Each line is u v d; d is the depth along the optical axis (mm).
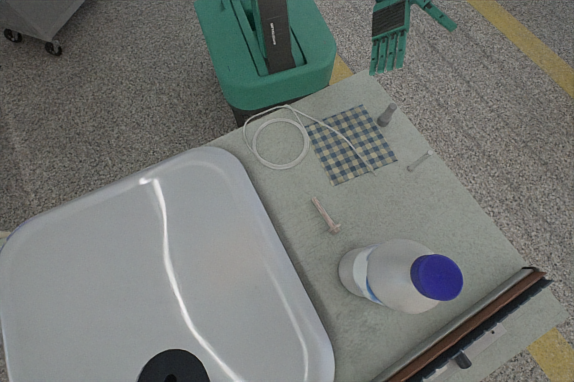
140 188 507
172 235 468
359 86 655
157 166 524
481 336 437
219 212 487
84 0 1479
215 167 519
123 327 420
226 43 991
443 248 528
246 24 1024
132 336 415
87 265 453
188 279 443
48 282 447
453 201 559
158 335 415
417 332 480
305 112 633
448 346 433
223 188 505
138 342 412
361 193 566
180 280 443
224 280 445
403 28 534
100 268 450
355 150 593
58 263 456
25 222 498
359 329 483
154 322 421
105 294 436
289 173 582
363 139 607
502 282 507
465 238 534
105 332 418
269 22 845
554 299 496
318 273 515
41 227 485
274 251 470
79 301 434
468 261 519
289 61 967
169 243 463
